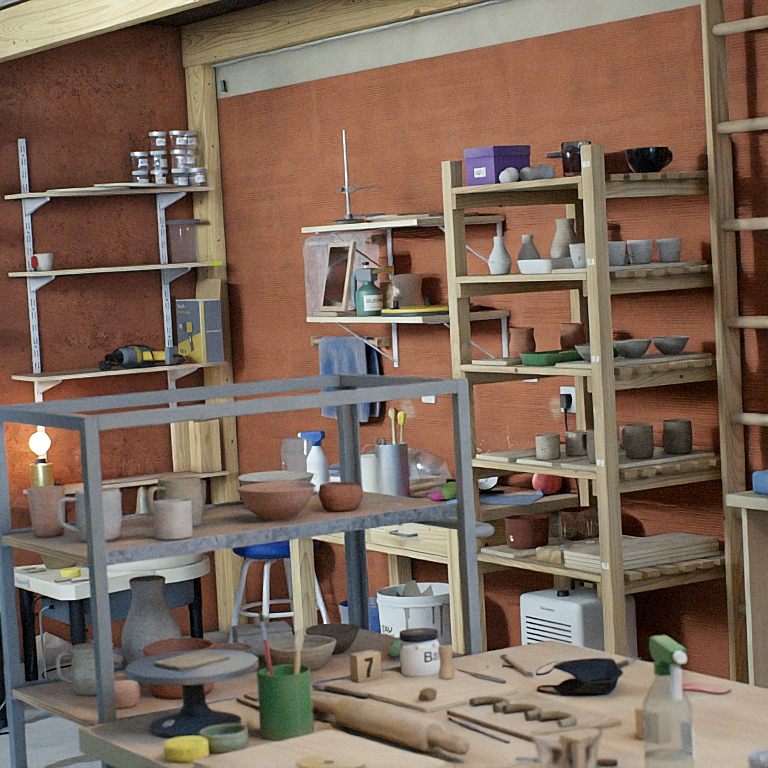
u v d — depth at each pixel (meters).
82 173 8.026
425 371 7.023
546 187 5.735
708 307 5.746
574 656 3.769
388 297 6.985
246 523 3.818
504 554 5.877
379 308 6.721
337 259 6.948
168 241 8.241
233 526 3.786
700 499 5.845
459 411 3.867
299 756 3.092
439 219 6.410
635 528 6.111
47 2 7.038
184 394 4.041
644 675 3.575
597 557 5.507
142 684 3.835
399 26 6.993
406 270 7.074
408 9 6.800
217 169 8.175
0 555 3.849
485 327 6.693
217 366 8.219
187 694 3.348
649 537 5.778
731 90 5.593
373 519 3.797
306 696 3.260
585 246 5.396
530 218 6.433
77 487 7.884
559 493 6.386
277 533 3.689
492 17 6.523
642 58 5.905
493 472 5.998
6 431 7.895
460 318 5.944
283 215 7.785
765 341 5.558
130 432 8.176
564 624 5.875
